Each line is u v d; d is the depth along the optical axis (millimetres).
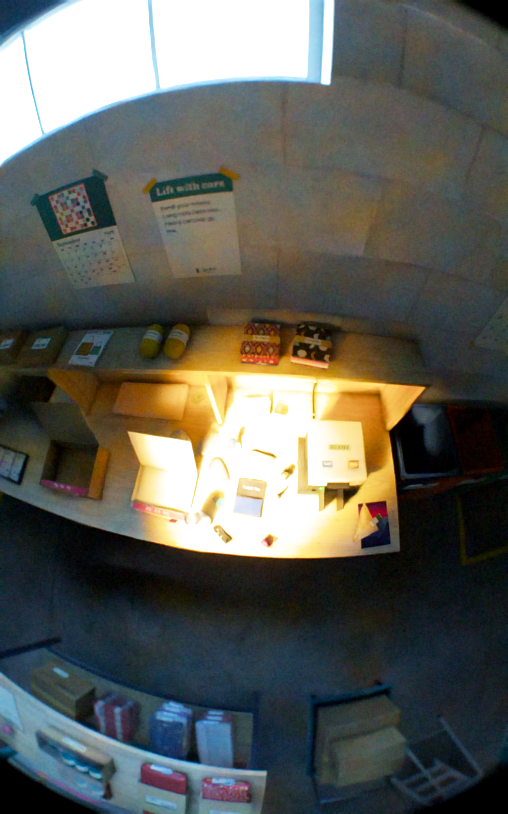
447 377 1021
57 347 824
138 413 1097
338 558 1545
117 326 895
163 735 545
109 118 290
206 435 1053
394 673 1015
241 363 785
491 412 1146
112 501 918
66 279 685
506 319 671
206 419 1113
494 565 1334
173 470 971
